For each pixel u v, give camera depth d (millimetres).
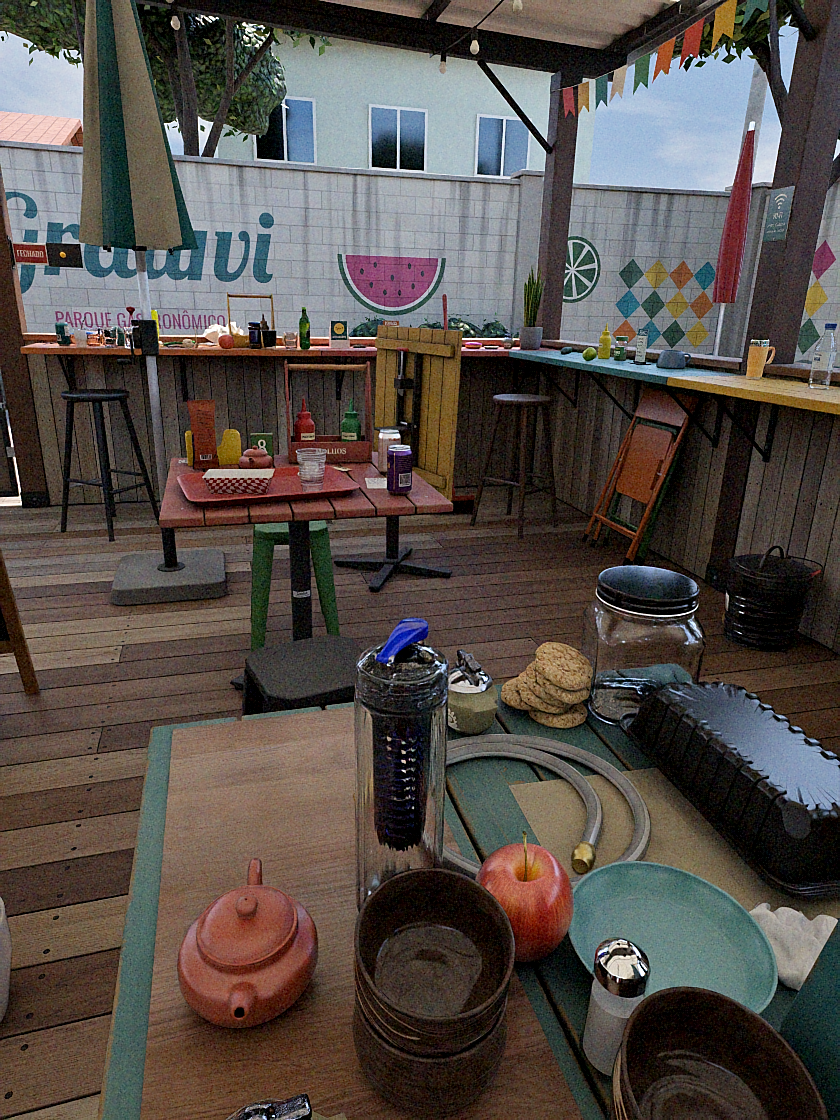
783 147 2803
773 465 2960
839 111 2701
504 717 872
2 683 2406
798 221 2796
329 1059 476
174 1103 450
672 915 589
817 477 2752
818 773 659
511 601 3149
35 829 1754
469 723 805
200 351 4008
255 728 836
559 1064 478
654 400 3605
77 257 4084
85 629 2805
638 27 4268
